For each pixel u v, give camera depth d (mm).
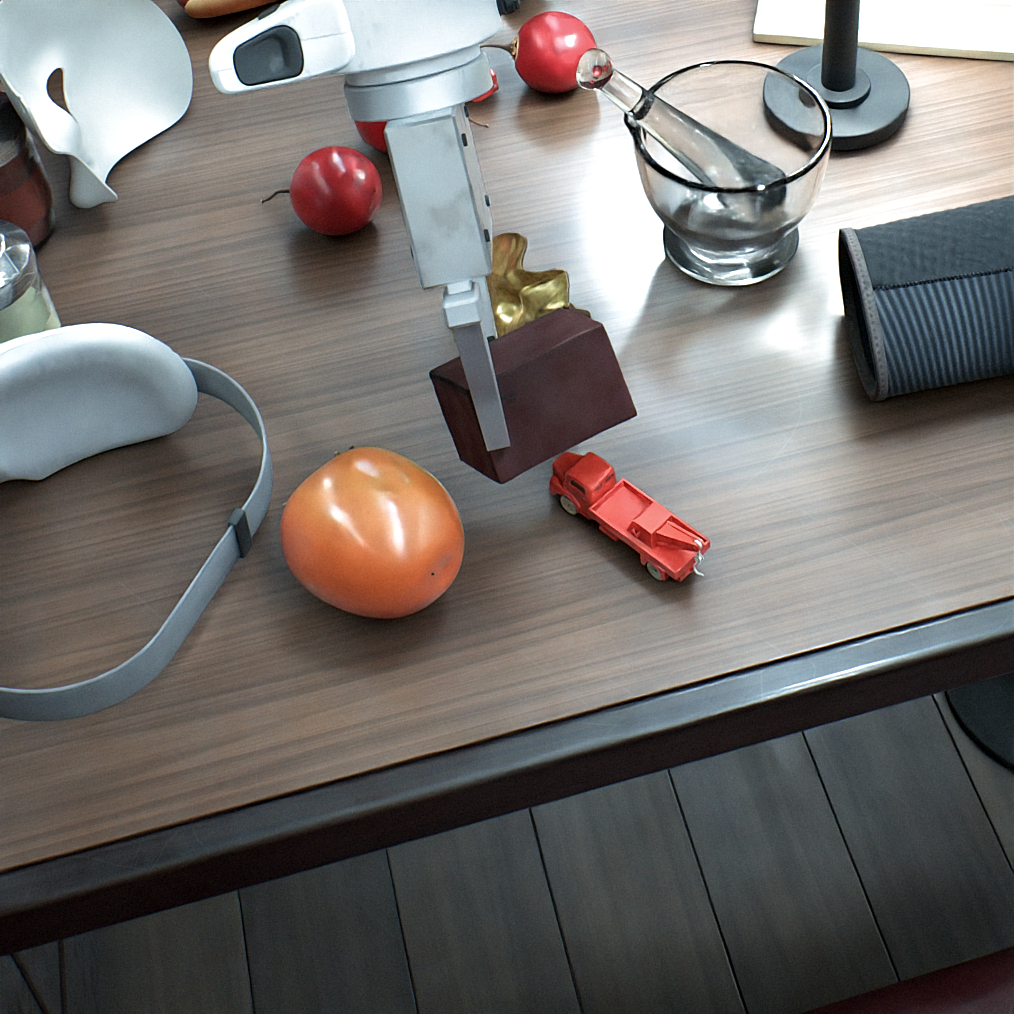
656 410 981
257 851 808
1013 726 1644
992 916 1534
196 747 838
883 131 1126
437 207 826
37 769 831
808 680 859
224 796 820
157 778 827
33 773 830
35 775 829
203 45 1217
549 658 870
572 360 885
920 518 926
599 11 1238
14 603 897
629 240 1076
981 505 932
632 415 901
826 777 1629
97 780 827
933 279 957
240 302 1044
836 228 1081
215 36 1224
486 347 839
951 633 876
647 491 941
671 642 875
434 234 828
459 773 826
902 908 1540
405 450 963
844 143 1122
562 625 883
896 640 874
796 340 1016
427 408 984
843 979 1497
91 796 821
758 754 1646
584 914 1540
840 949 1515
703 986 1494
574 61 1145
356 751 836
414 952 1519
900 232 988
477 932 1530
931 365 945
